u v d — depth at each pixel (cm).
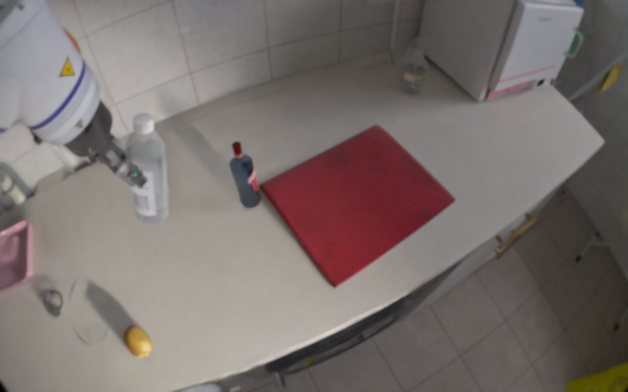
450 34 77.8
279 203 61.8
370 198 62.7
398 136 73.3
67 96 24.9
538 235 156.2
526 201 63.1
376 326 98.8
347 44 86.8
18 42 16.4
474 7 65.4
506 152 71.3
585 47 124.0
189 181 66.1
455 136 73.8
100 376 41.4
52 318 46.2
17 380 35.7
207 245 57.8
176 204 62.8
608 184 139.7
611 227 142.9
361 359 124.9
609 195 140.5
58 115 25.0
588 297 130.8
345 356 125.8
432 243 58.1
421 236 59.0
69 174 72.3
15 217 59.3
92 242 57.0
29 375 37.4
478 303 136.8
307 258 56.7
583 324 122.1
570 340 118.4
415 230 58.5
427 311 136.3
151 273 54.1
